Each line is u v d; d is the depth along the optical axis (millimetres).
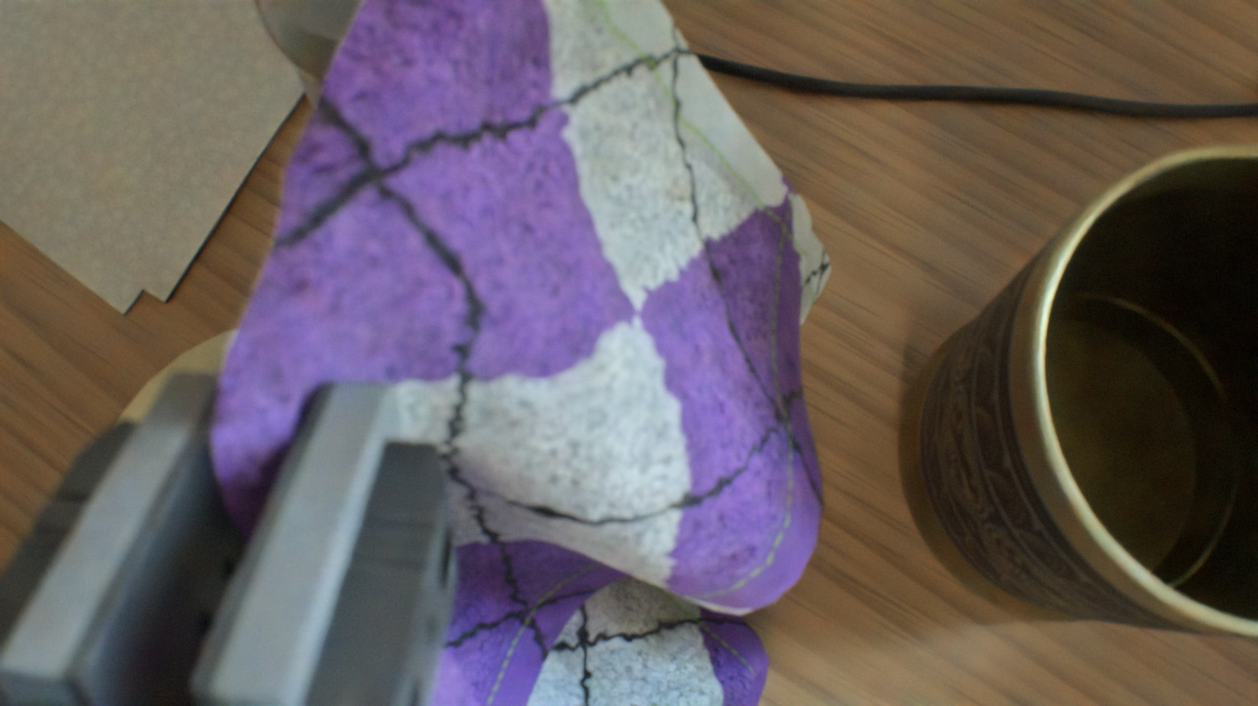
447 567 93
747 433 149
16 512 249
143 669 75
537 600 189
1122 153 256
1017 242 252
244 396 86
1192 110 254
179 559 81
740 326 161
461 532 160
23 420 255
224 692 66
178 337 258
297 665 69
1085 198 254
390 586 79
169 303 260
